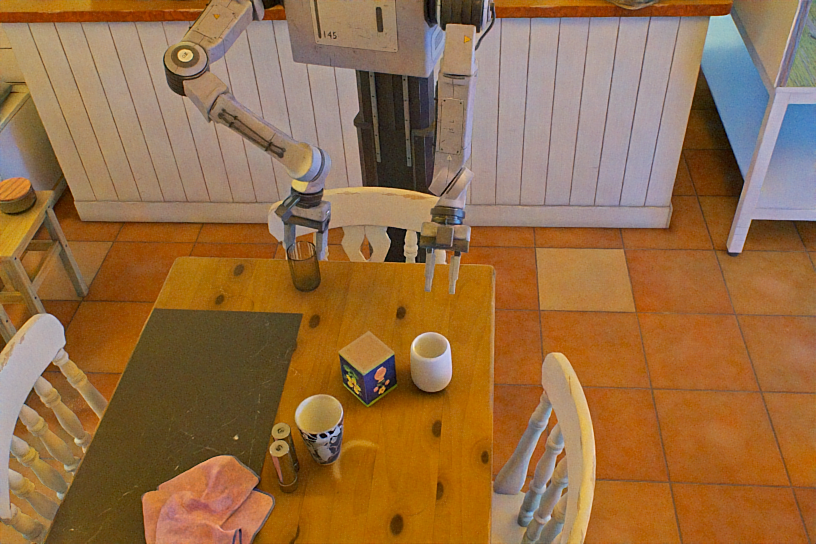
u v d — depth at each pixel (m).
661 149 2.800
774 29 2.424
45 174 3.235
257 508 1.348
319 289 1.753
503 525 1.642
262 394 1.535
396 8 1.663
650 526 2.107
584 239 2.996
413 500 1.349
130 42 2.670
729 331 2.615
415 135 2.098
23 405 1.526
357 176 2.976
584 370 2.518
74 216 3.244
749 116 3.159
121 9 2.547
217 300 1.741
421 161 2.149
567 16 2.445
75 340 2.715
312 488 1.376
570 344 2.603
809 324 2.623
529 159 2.869
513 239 3.014
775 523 2.098
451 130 1.461
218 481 1.370
